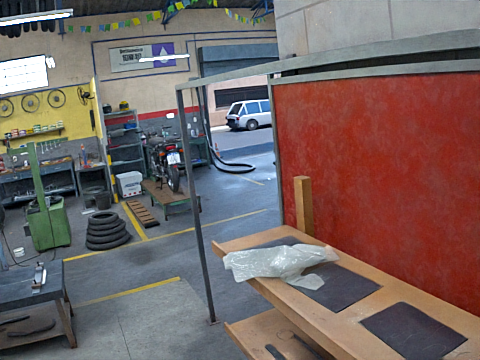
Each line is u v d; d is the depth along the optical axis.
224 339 2.835
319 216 1.363
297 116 1.365
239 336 1.293
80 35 8.139
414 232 0.953
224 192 7.237
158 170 6.660
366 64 1.040
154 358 2.648
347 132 1.132
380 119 0.993
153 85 9.175
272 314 1.411
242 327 1.347
